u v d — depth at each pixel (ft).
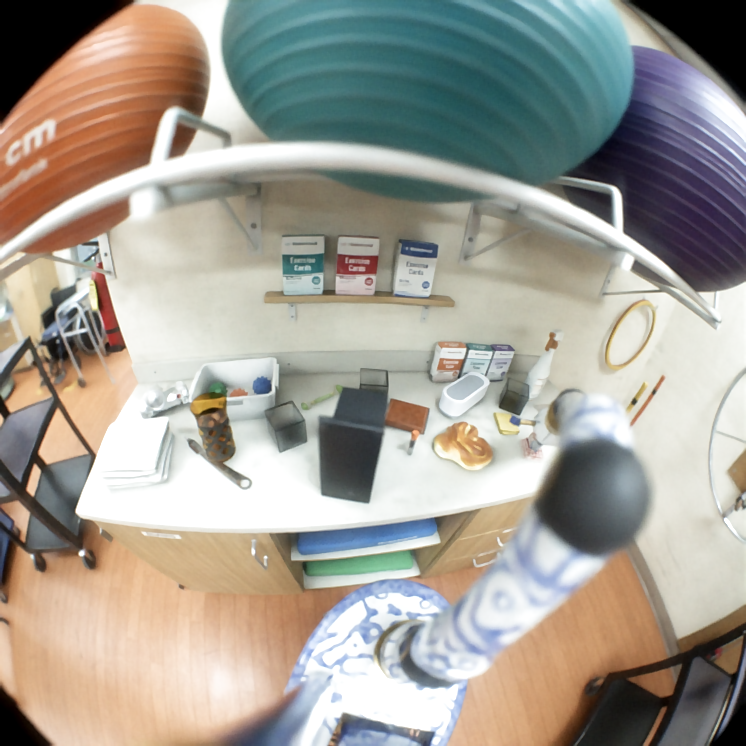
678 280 1.024
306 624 3.254
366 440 1.479
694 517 2.792
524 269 2.603
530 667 2.787
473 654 0.687
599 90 0.280
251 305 2.396
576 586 0.516
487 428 2.634
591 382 4.111
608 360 3.624
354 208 2.005
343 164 0.629
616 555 4.206
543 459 2.395
